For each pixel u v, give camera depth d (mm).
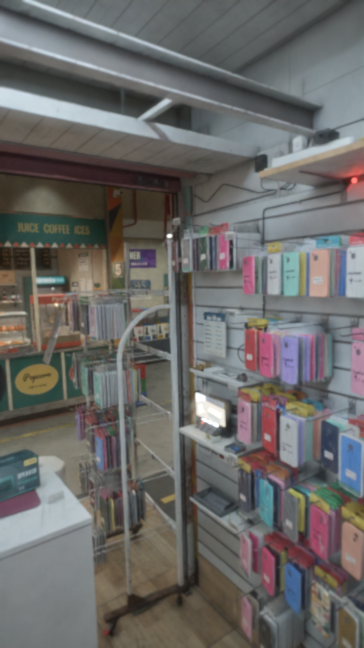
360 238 1261
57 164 1818
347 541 1348
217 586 2294
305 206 1581
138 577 2543
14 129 1364
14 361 5261
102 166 1954
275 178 1398
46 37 966
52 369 5555
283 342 1471
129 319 2737
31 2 901
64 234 5499
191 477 2396
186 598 2368
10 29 921
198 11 1405
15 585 1046
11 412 5283
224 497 2144
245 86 1316
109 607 2320
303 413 1471
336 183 1480
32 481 1305
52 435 4904
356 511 1348
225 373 1969
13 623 1051
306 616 1771
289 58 1599
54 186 5373
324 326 1557
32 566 1067
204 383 2221
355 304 1446
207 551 2344
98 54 1041
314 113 1529
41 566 1081
